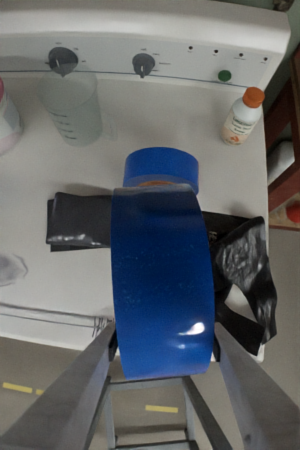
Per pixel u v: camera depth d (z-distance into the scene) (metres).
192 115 0.595
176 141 0.578
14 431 0.066
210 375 1.291
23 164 0.563
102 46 0.521
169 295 0.129
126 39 0.500
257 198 0.548
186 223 0.141
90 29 0.485
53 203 0.514
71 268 0.511
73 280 0.506
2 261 0.512
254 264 0.503
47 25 0.481
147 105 0.600
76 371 0.103
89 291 0.501
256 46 0.480
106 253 0.519
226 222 0.526
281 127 1.024
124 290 0.129
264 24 0.457
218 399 1.260
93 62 0.567
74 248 0.518
